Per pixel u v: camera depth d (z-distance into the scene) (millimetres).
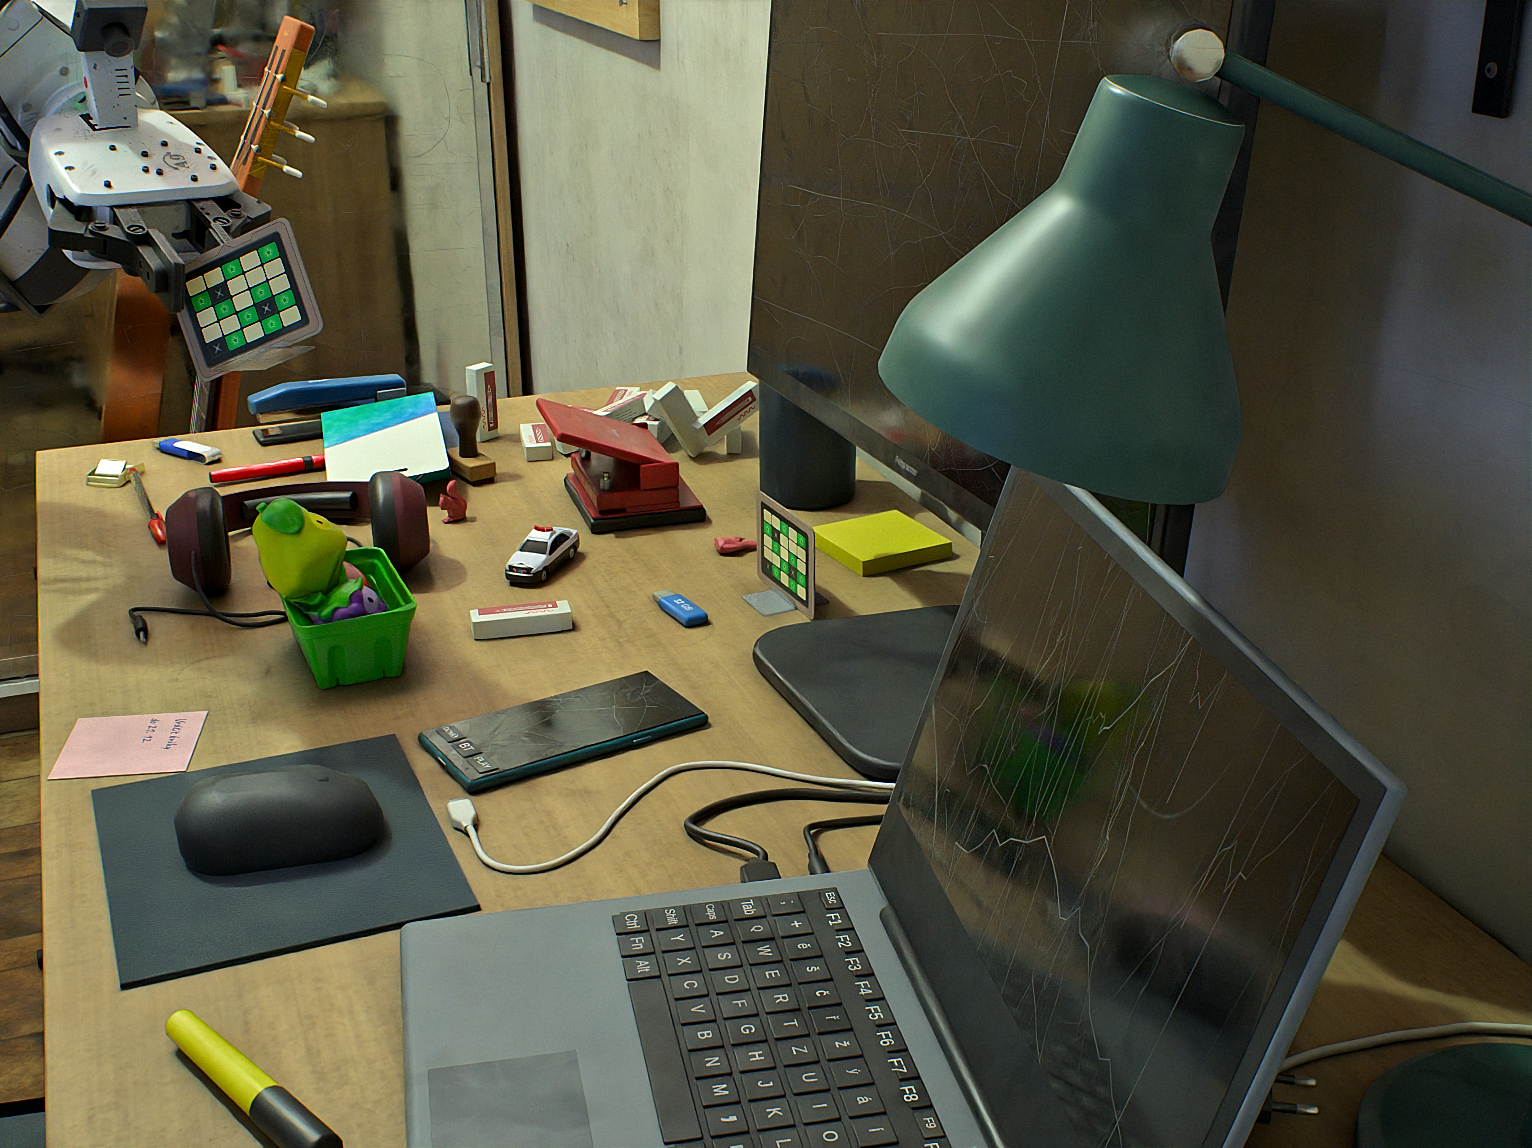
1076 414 557
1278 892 574
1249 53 753
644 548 1347
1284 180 973
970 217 964
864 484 1472
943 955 797
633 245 2155
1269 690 603
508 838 965
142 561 1333
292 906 901
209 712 1105
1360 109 907
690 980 815
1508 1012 817
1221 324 586
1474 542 875
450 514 1399
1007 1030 727
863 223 1082
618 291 2246
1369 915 890
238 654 1182
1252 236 1007
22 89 1082
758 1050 768
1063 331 561
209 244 1032
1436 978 841
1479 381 856
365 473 1436
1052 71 881
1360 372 936
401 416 1516
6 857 2372
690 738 1068
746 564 1316
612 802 999
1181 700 653
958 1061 753
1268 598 1042
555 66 2377
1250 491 1043
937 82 986
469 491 1465
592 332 2394
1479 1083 737
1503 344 838
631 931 851
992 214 943
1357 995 830
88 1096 772
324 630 1106
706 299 1926
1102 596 726
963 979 774
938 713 857
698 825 975
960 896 793
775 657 1137
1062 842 715
